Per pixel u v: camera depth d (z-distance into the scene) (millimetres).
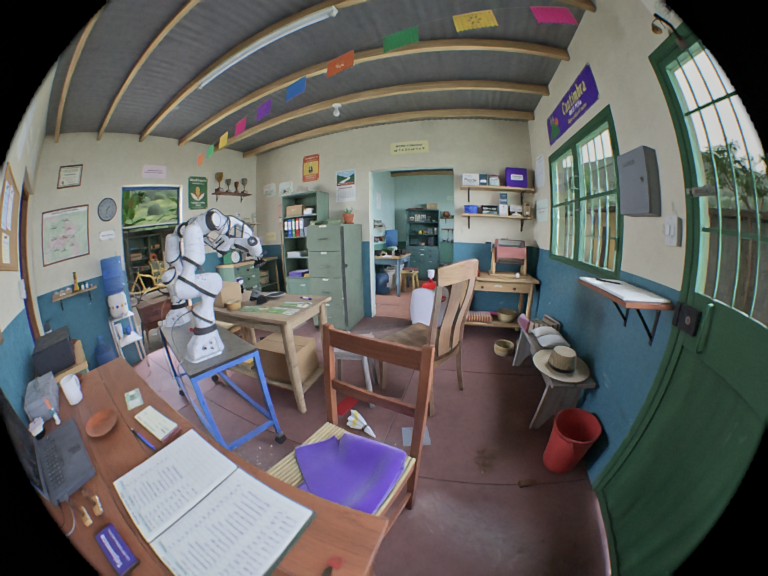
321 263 2837
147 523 138
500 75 1441
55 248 737
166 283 1204
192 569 105
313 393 1783
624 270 863
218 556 156
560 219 1934
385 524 289
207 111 1663
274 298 1797
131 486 192
